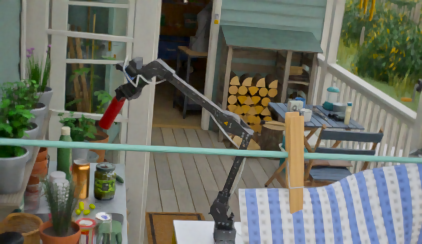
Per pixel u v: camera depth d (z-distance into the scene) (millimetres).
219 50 6211
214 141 6105
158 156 5522
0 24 2301
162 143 5879
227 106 6059
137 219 3181
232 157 5706
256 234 429
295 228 431
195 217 4371
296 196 427
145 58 2929
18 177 1868
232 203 4698
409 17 13957
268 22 6200
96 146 399
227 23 6143
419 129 3950
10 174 1841
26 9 2868
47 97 2585
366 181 456
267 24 6214
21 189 1910
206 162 5504
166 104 7252
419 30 10090
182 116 6838
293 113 423
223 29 6018
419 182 441
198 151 411
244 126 2572
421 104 3941
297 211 430
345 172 4332
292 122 412
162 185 4890
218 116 2527
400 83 9315
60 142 395
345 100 5319
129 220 3183
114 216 2314
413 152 3959
